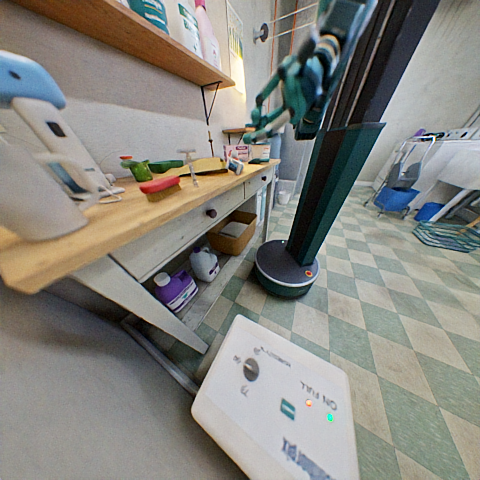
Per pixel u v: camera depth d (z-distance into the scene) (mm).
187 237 382
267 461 228
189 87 794
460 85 2038
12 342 227
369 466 475
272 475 218
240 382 304
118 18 389
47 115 253
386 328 817
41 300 420
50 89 249
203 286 864
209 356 737
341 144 501
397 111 2429
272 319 880
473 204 1551
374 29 362
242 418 264
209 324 868
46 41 386
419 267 1189
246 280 1138
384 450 498
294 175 2433
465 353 711
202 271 797
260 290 1056
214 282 886
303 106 241
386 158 2840
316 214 697
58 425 168
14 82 219
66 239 194
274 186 2015
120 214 262
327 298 984
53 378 219
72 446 159
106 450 179
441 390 611
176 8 529
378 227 1744
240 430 253
